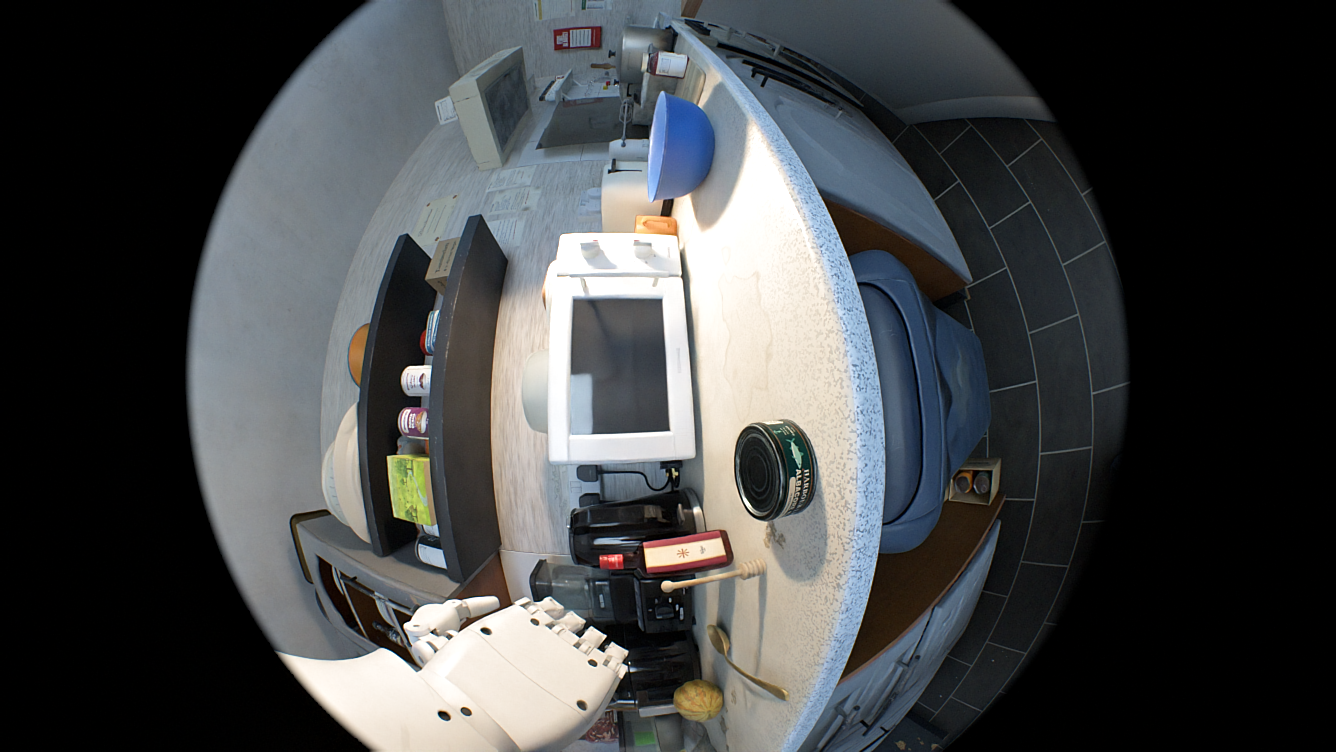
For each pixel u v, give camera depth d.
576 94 1.022
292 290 0.295
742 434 0.222
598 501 0.610
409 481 0.361
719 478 0.360
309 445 0.400
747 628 0.223
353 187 0.469
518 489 0.630
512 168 0.832
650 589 0.438
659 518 0.373
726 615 0.289
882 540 0.199
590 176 0.867
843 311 0.147
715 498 0.373
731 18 0.236
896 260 0.248
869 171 0.288
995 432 0.330
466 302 0.516
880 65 0.199
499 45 0.643
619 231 0.678
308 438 0.400
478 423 0.576
